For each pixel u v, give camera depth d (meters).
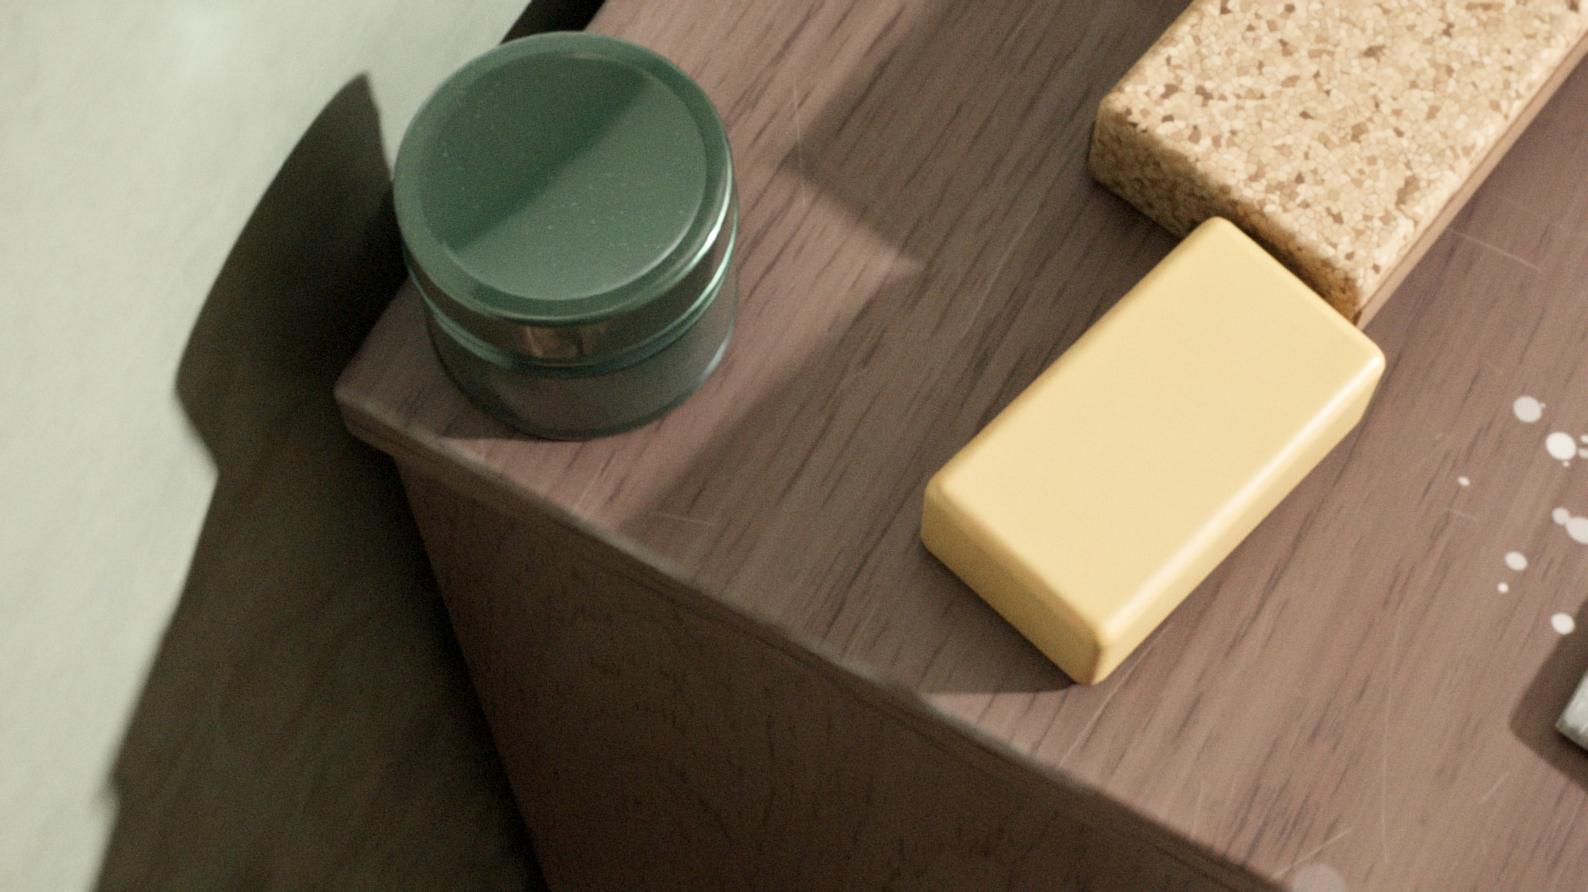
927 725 0.500
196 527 0.531
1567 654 0.498
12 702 0.487
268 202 0.488
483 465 0.508
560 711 0.684
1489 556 0.505
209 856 0.632
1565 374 0.519
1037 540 0.474
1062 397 0.485
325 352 0.550
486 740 0.817
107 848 0.567
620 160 0.476
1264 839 0.484
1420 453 0.513
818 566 0.502
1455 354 0.520
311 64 0.475
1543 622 0.500
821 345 0.518
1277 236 0.499
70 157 0.410
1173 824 0.485
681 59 0.542
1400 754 0.490
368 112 0.510
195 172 0.454
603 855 0.816
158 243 0.454
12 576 0.463
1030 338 0.520
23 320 0.422
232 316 0.498
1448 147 0.505
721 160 0.475
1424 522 0.507
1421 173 0.502
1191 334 0.490
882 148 0.535
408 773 0.756
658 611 0.563
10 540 0.455
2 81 0.379
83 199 0.421
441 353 0.508
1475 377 0.519
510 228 0.470
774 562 0.502
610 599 0.574
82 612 0.498
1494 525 0.507
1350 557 0.504
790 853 0.688
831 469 0.509
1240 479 0.479
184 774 0.590
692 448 0.510
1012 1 0.548
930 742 0.508
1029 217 0.530
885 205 0.530
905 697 0.494
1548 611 0.501
